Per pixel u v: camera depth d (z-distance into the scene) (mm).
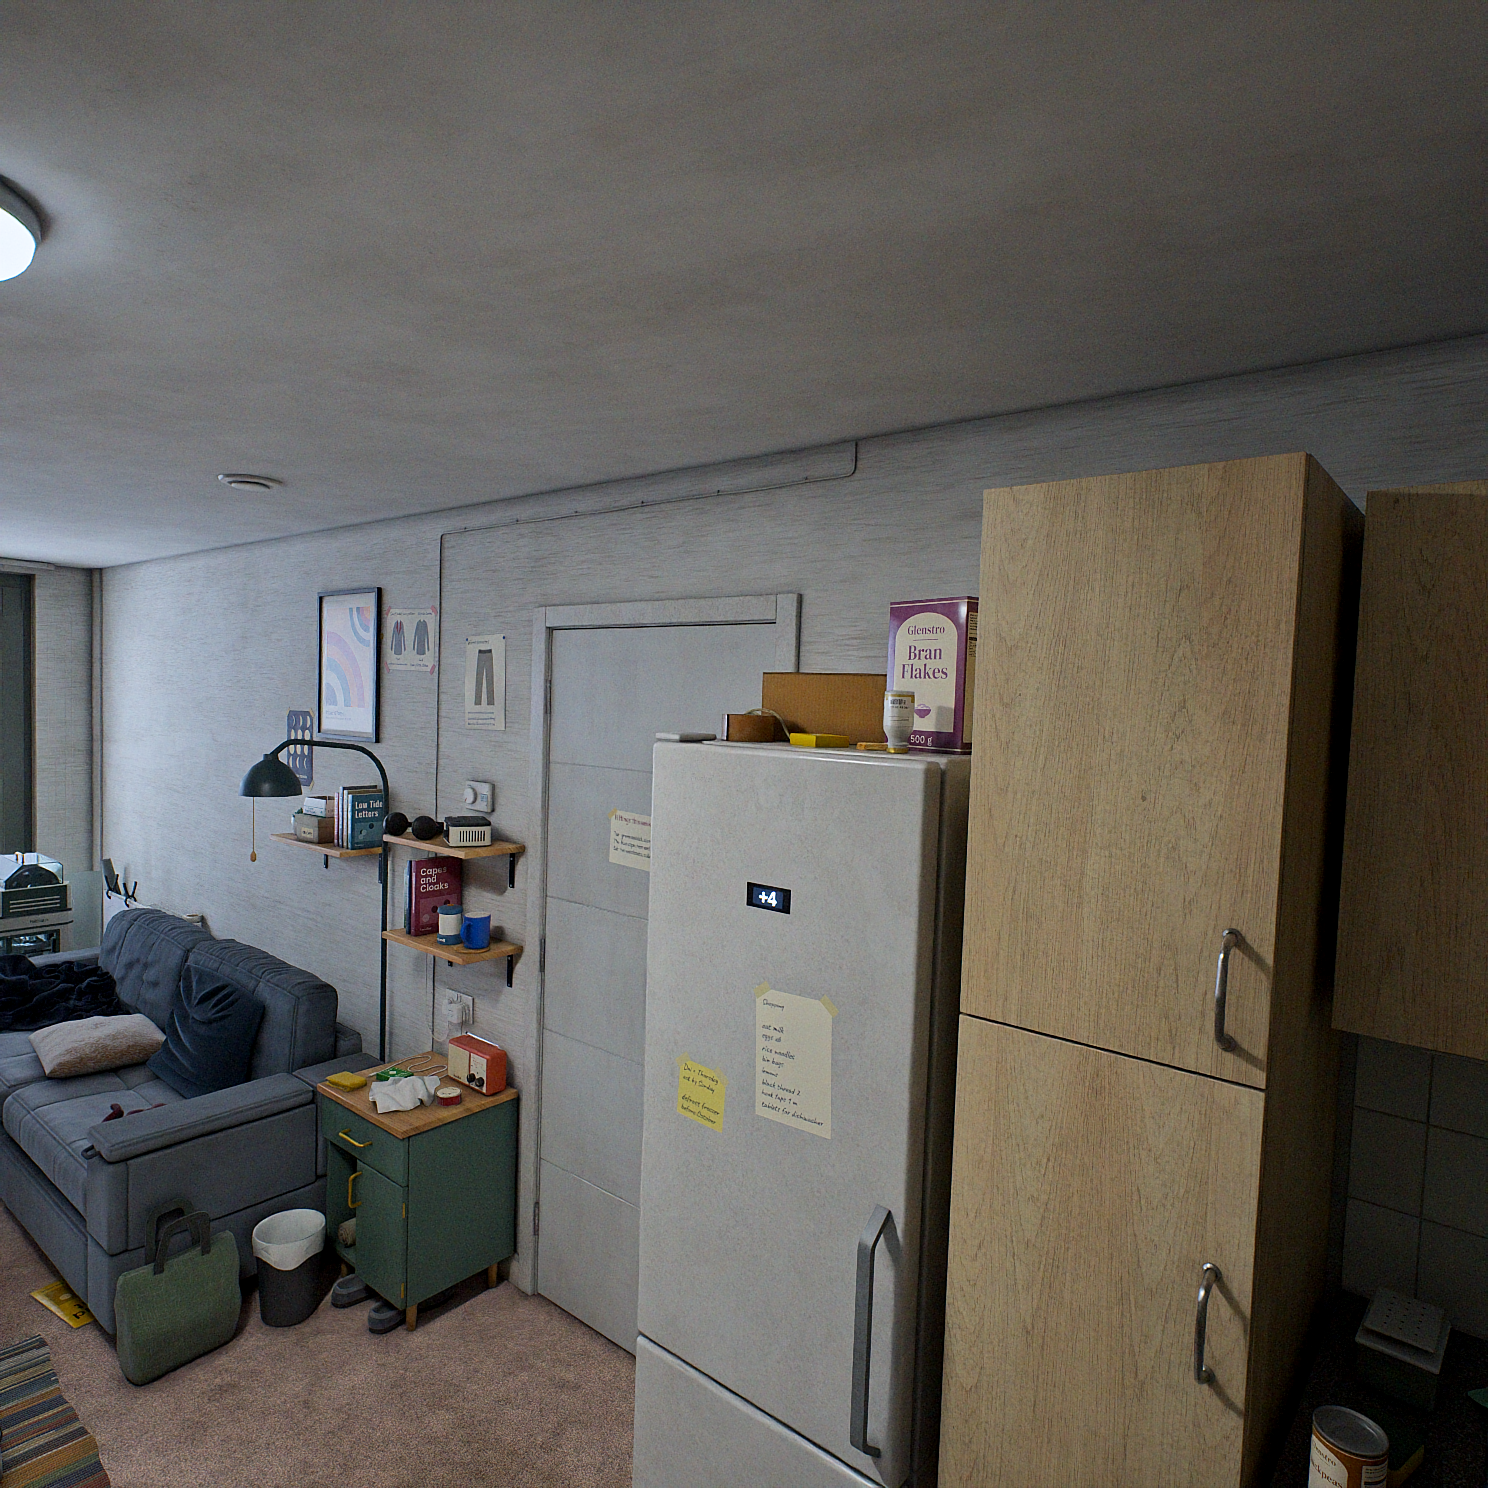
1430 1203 1504
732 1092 1607
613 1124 2712
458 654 3140
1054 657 1280
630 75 910
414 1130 2682
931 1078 1439
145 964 3910
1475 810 1199
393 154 1059
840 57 875
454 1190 2802
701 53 876
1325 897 1367
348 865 3616
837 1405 1483
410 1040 3368
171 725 4666
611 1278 2730
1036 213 1139
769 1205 1561
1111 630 1232
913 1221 1414
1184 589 1175
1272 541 1113
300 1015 3139
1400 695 1246
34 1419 2383
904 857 1389
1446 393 1477
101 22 861
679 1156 1688
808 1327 1516
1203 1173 1174
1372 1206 1553
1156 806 1201
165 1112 2762
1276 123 950
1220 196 1088
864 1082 1441
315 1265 2807
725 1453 1633
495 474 2618
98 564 5046
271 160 1080
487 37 864
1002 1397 1348
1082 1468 1277
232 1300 2665
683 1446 1696
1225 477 1143
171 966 3770
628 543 2625
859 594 2157
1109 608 1233
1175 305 1383
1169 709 1189
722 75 906
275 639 3957
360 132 1019
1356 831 1279
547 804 2869
